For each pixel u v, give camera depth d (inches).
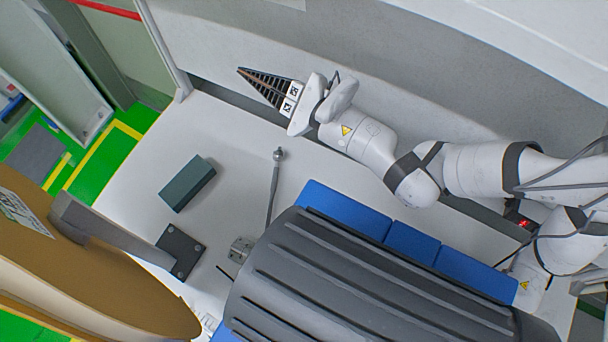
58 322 10.24
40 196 22.09
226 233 35.65
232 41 29.09
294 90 21.05
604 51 4.21
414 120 25.75
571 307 29.78
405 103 24.67
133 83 79.56
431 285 9.50
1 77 79.25
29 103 90.57
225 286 33.11
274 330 8.99
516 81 17.30
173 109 43.47
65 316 10.57
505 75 17.47
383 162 18.49
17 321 60.98
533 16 4.55
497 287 13.64
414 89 22.92
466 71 19.01
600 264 26.04
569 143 18.19
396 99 24.84
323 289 8.94
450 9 4.99
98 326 11.64
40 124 87.56
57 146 82.88
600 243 12.12
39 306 9.92
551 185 10.64
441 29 17.50
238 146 40.40
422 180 17.51
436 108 23.28
